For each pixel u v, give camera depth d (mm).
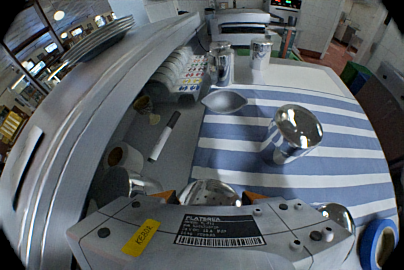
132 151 208
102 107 73
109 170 131
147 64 115
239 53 600
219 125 251
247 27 552
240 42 633
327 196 136
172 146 244
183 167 216
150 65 120
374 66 665
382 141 480
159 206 67
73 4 2037
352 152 157
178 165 220
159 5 339
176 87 299
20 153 56
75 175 53
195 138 245
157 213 59
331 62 1838
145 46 105
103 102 73
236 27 567
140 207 62
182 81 309
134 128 293
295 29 355
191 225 50
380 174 108
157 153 228
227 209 66
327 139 187
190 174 206
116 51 127
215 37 636
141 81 111
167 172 215
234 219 55
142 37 137
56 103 90
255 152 207
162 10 367
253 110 258
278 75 317
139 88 110
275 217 52
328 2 895
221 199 95
